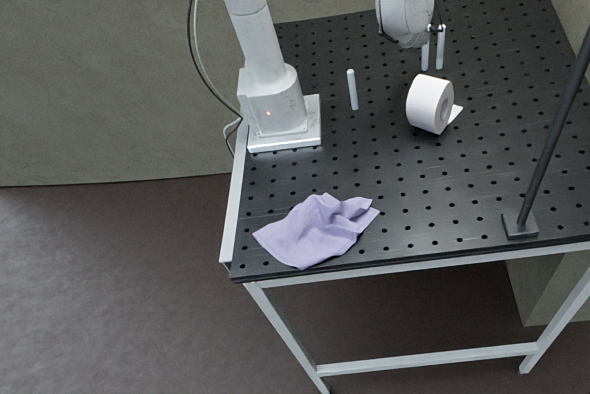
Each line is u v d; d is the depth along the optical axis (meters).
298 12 1.378
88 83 1.562
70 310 1.597
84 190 1.941
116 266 1.692
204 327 1.498
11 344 1.538
